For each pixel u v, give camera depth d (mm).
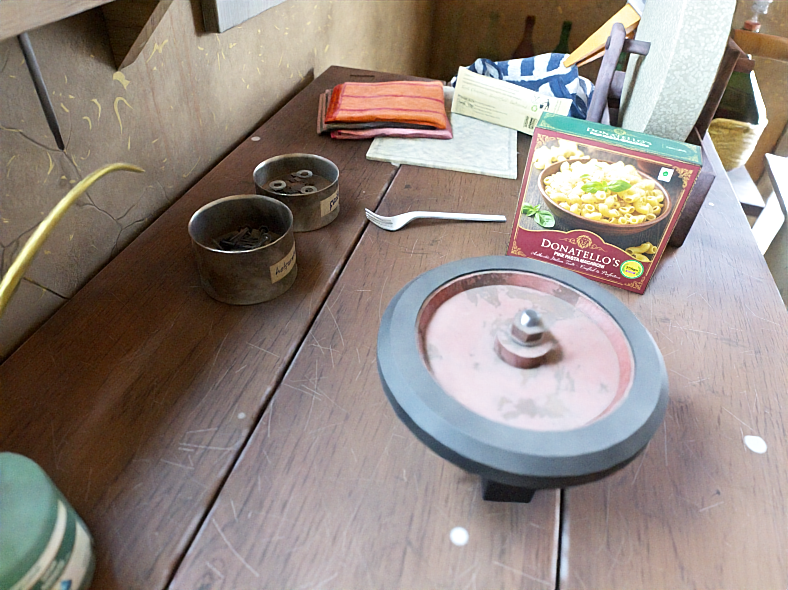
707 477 333
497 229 534
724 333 437
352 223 528
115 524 291
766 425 366
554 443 252
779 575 286
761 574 287
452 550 292
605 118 556
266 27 691
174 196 577
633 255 448
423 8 1570
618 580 283
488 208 563
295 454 332
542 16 1626
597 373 300
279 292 440
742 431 362
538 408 279
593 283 345
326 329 416
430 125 663
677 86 456
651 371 289
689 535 304
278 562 282
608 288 473
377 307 438
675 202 407
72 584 247
